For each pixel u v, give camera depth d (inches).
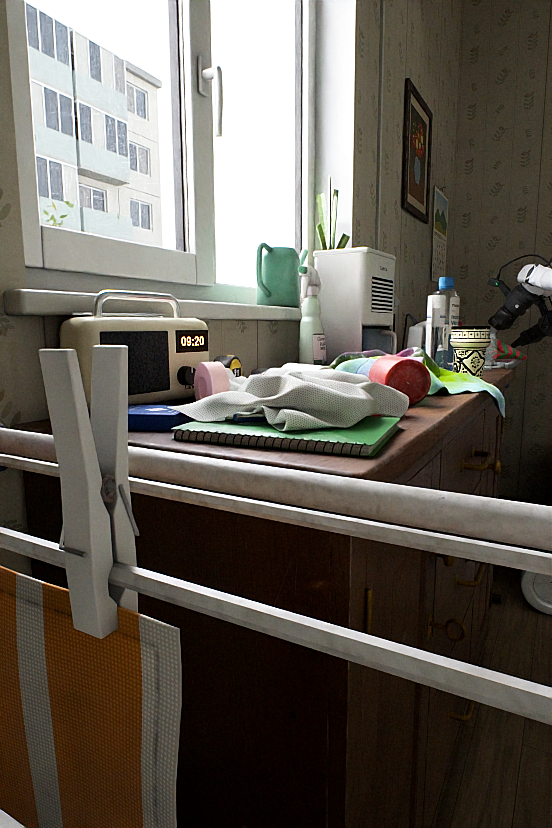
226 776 21.56
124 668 5.43
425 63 83.11
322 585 17.97
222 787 21.76
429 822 35.17
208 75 40.90
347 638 3.99
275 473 9.49
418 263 88.05
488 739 48.82
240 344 42.40
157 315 30.48
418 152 81.82
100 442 5.28
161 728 5.23
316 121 61.51
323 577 17.91
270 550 18.83
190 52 40.39
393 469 18.63
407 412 27.66
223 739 21.34
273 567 18.88
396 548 23.23
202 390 27.48
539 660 60.41
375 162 66.52
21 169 28.90
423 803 32.72
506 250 104.49
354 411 20.89
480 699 3.53
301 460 17.73
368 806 21.56
